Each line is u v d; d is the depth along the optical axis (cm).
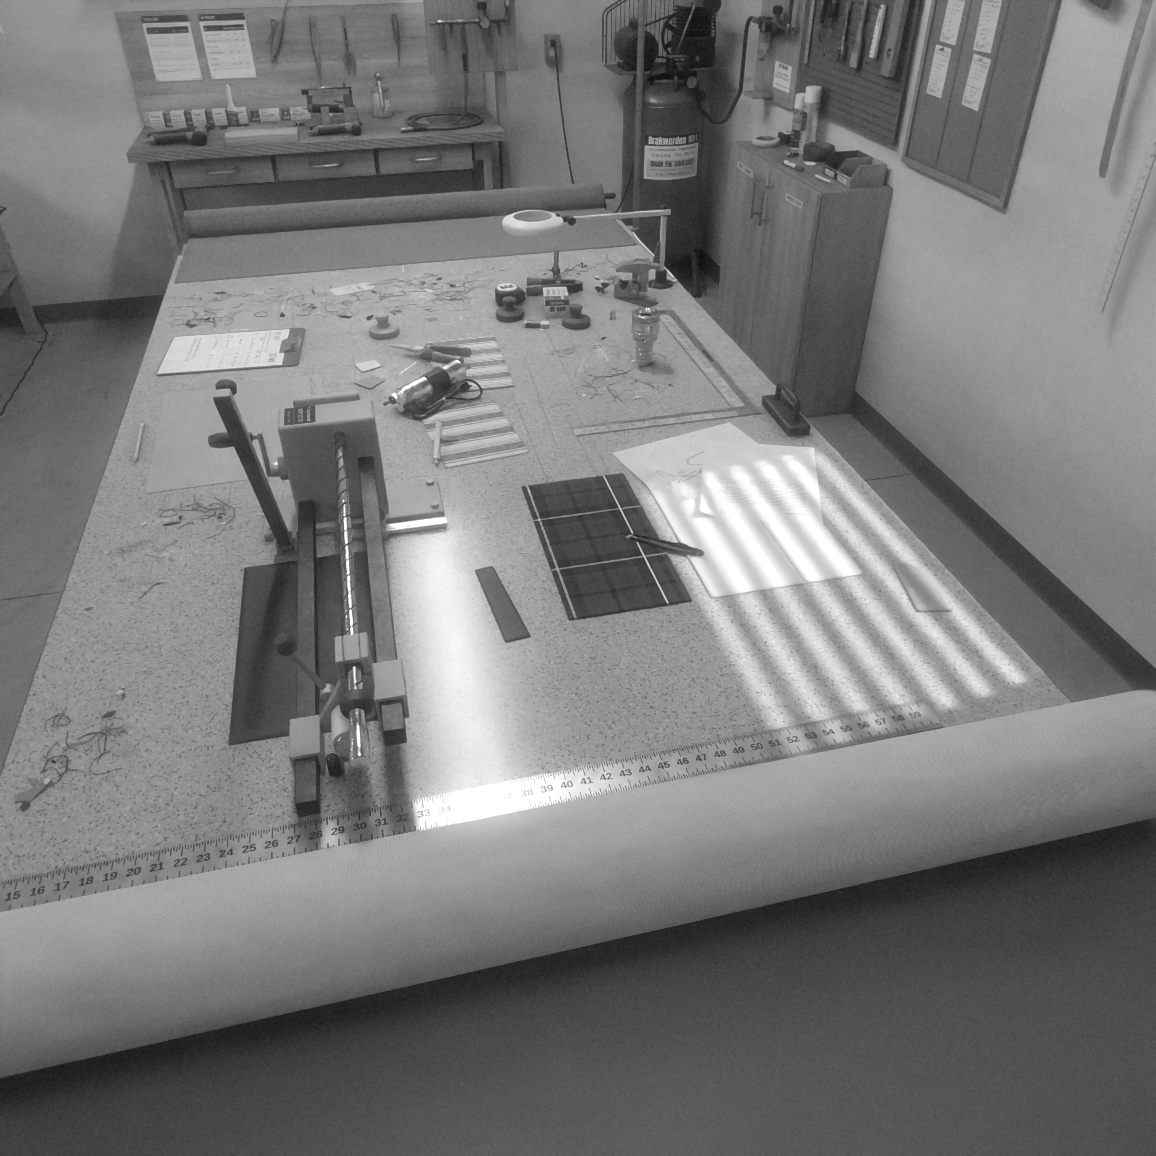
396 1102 84.7
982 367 297.1
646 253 277.9
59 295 462.5
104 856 106.6
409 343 224.8
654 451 181.2
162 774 116.3
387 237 291.7
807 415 380.6
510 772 116.2
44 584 294.1
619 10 446.2
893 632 137.3
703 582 147.2
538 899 88.3
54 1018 80.4
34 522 322.8
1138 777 100.5
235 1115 83.9
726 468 175.2
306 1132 82.7
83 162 431.2
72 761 118.2
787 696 126.7
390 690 107.9
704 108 444.1
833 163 346.6
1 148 420.5
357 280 260.7
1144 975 94.0
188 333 230.7
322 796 113.4
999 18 265.2
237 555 154.2
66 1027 80.8
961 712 124.1
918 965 95.0
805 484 170.8
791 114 398.1
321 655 133.8
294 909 85.4
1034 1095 84.8
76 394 403.8
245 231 294.8
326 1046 88.8
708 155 495.9
